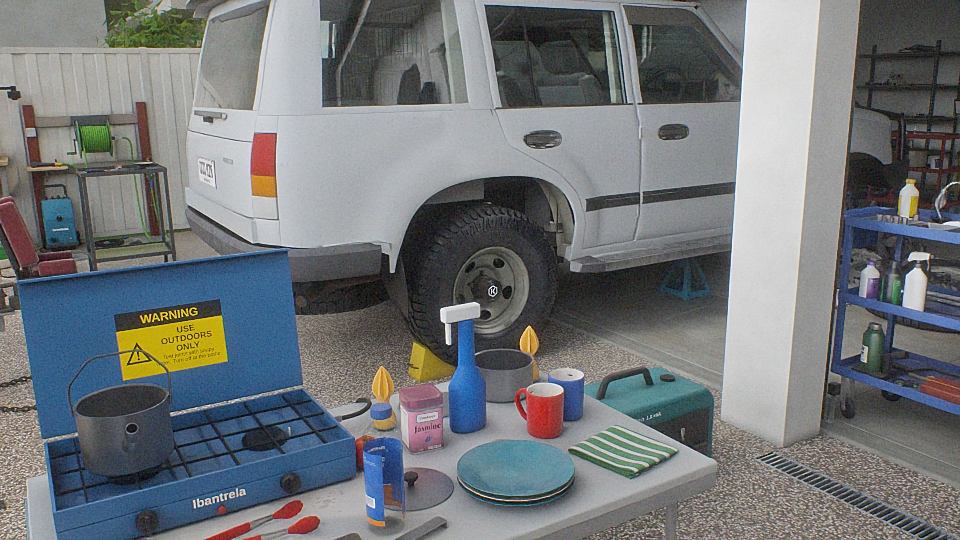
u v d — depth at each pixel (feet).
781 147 9.492
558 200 13.464
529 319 13.088
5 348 14.390
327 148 10.837
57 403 4.727
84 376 4.796
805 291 9.688
